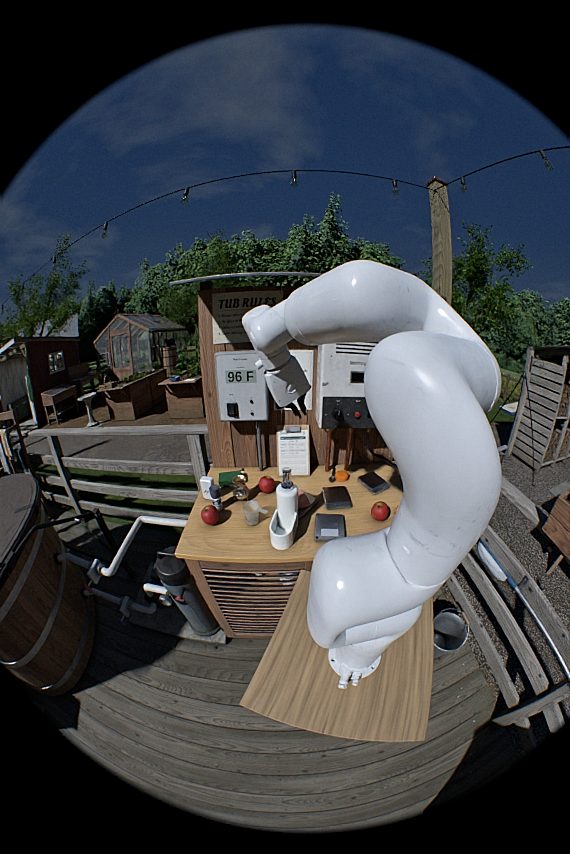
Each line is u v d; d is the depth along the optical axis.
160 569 0.747
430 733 0.373
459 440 0.105
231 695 0.658
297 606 0.499
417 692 0.259
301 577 0.583
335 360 0.862
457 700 0.504
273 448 1.109
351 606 0.165
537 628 0.652
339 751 0.388
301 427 1.077
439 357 0.114
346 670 0.317
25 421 3.695
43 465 2.072
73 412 4.461
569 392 2.040
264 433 1.075
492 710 0.324
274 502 0.900
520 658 0.389
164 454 2.862
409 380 0.117
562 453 2.544
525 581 0.563
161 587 0.897
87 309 28.586
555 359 2.342
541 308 27.248
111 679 0.453
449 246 0.913
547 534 0.483
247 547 0.685
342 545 0.206
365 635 0.221
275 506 0.879
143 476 2.350
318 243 26.737
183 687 0.623
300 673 0.335
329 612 0.171
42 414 3.503
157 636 0.858
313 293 0.225
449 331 0.205
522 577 0.591
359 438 1.142
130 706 0.363
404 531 0.174
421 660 0.332
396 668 0.327
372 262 0.184
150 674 0.616
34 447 2.473
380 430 0.156
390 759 0.290
